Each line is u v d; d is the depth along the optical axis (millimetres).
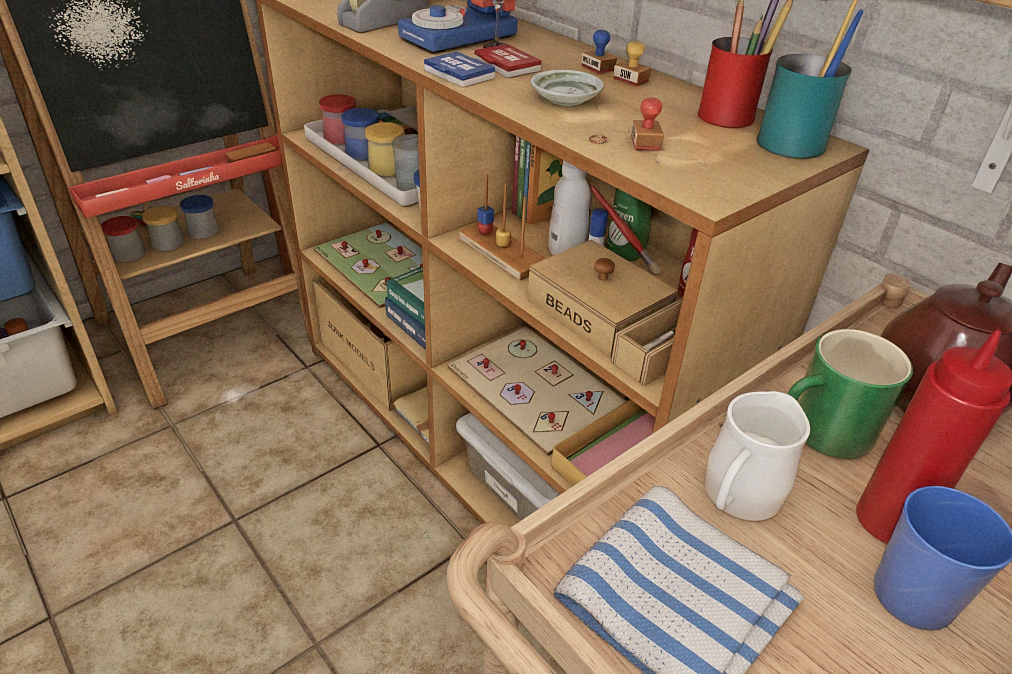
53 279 1488
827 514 652
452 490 1528
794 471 615
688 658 529
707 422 731
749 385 757
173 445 1634
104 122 1433
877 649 554
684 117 962
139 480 1555
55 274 1464
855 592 591
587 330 1012
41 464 1580
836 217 941
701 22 1019
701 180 820
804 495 667
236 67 1549
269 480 1567
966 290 712
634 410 1308
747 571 587
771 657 546
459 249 1200
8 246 1401
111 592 1352
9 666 1241
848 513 653
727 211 766
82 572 1382
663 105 992
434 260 1256
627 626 549
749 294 888
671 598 568
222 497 1528
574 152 869
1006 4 495
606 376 982
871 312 891
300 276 1828
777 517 647
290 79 1481
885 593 575
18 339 1493
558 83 1015
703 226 762
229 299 1735
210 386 1786
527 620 565
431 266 1258
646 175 825
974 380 527
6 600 1333
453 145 1157
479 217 1189
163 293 2098
